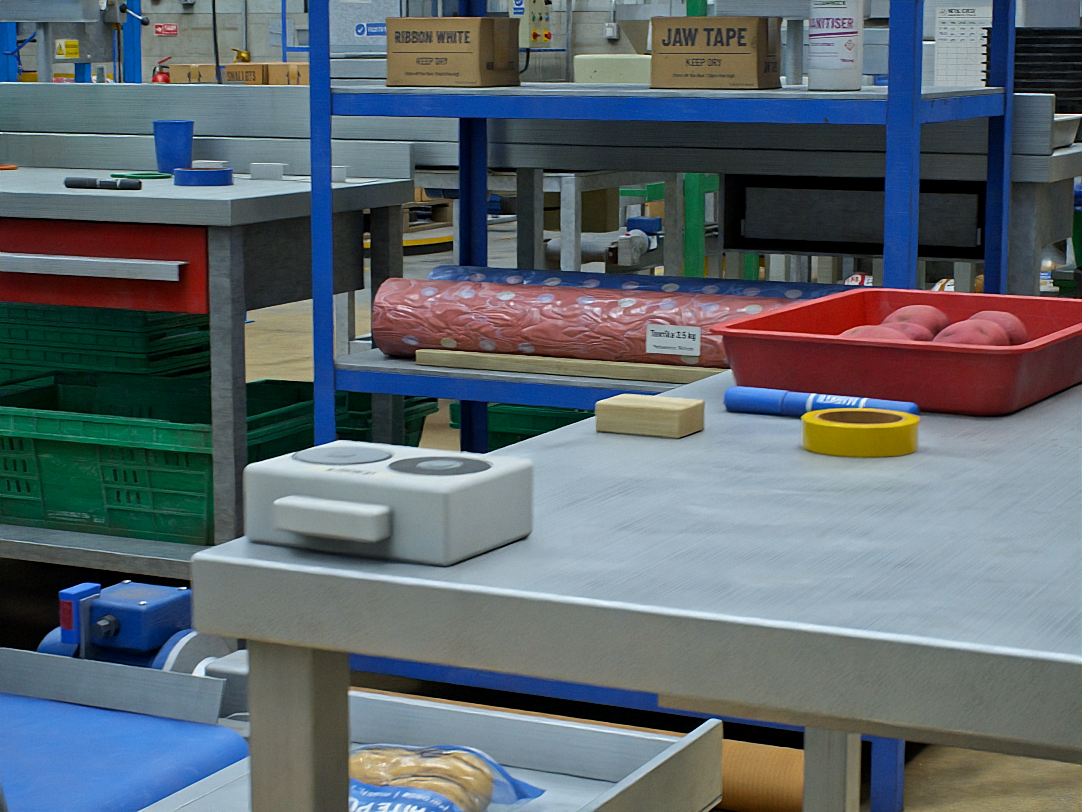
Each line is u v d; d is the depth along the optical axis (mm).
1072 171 3541
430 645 1085
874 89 3231
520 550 1146
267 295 3575
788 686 1008
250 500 1157
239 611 1130
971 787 3233
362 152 3868
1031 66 3841
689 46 3222
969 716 973
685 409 1468
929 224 3638
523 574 1095
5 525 3760
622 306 3251
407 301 3395
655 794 1809
